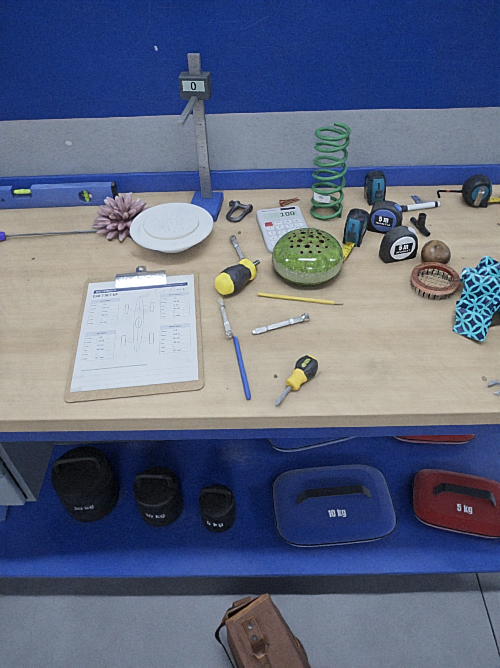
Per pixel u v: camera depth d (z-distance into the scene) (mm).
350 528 1349
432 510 1387
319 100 1174
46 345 947
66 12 1050
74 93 1163
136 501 1374
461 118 1201
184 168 1289
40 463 1121
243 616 1162
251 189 1314
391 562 1342
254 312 993
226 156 1268
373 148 1253
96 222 1209
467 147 1250
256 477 1526
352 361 899
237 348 918
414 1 1037
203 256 1123
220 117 1201
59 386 877
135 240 1081
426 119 1203
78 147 1251
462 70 1128
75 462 1400
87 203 1277
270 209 1211
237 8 1047
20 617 1456
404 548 1366
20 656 1386
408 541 1379
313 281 1007
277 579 1513
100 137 1234
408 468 1533
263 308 1000
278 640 1117
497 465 1530
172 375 882
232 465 1557
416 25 1067
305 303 1007
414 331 946
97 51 1102
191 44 1093
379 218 1136
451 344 920
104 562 1362
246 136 1233
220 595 1486
